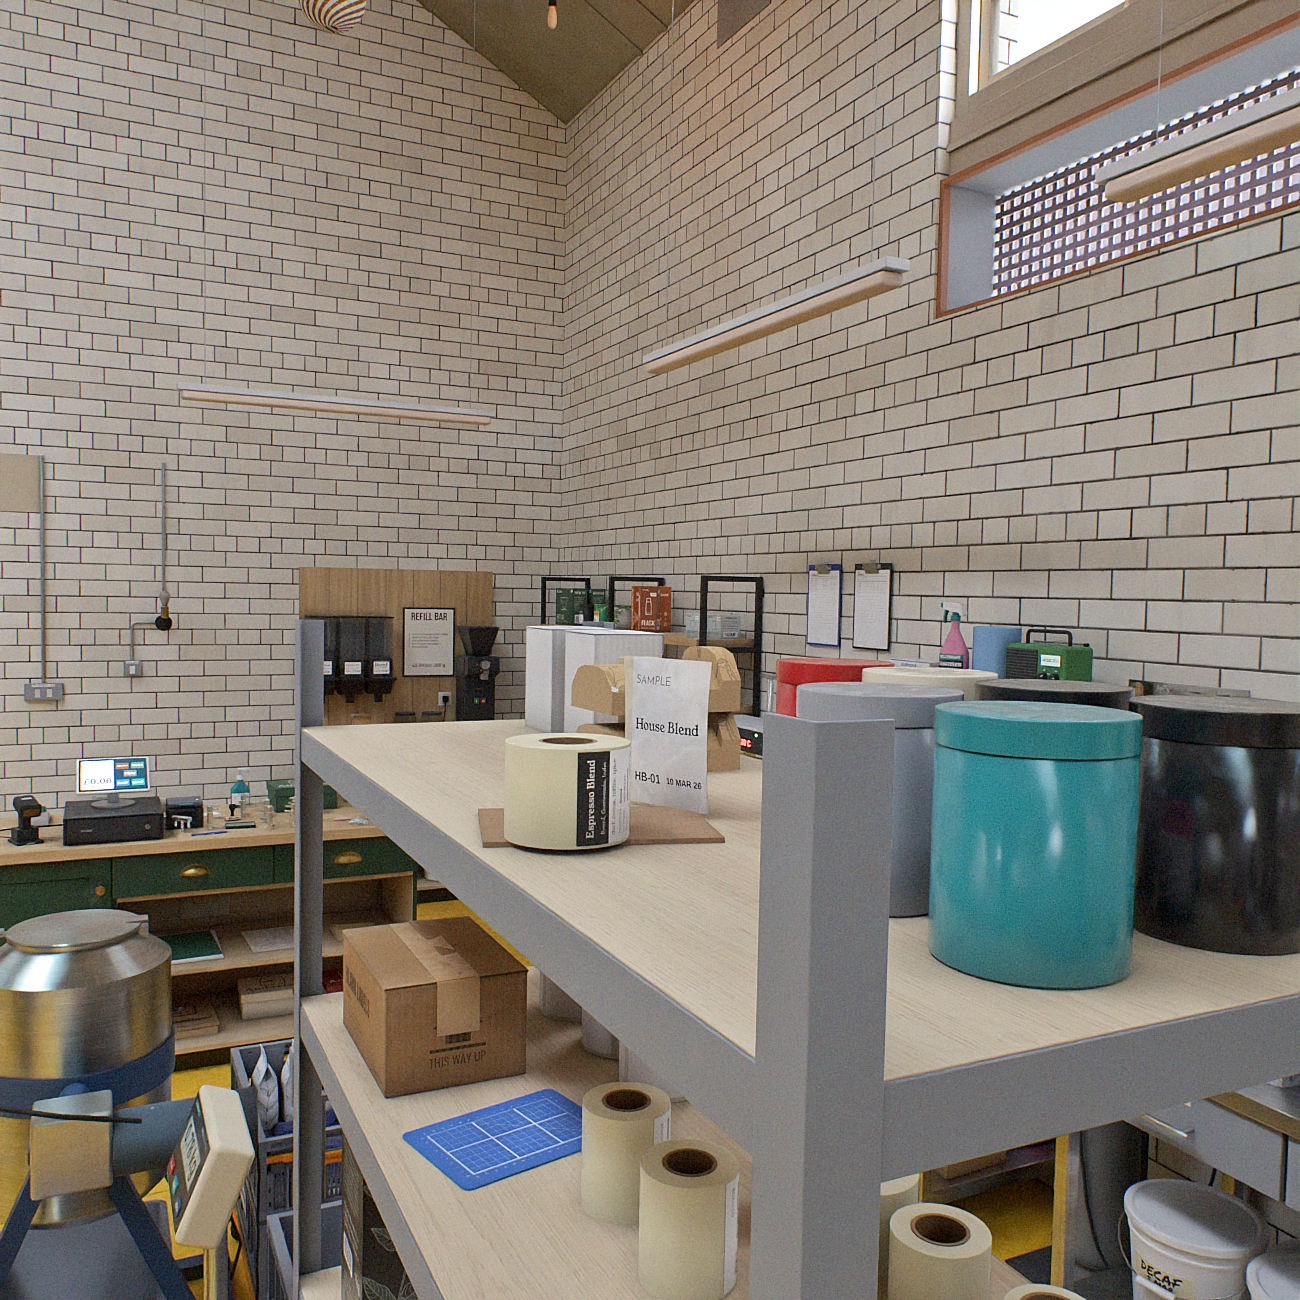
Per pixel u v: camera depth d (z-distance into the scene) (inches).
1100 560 132.50
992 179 155.35
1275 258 112.66
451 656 274.87
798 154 188.88
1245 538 115.76
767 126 197.53
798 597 189.59
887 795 16.67
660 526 235.84
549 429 284.17
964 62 156.73
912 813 25.65
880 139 169.16
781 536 194.19
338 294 259.98
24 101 230.83
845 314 177.28
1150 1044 19.57
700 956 22.77
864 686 27.95
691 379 223.22
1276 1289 90.29
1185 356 122.02
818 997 16.32
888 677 32.82
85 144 236.02
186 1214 68.84
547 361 282.95
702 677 36.37
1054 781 20.96
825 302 128.78
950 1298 32.18
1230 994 21.16
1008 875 21.30
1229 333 117.27
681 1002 20.23
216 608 252.22
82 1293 110.61
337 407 213.98
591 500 268.64
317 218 257.05
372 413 217.04
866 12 172.06
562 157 281.73
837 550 179.53
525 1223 38.40
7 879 154.93
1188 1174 122.23
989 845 21.49
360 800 44.36
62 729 240.15
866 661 38.57
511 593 282.18
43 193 233.19
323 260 258.12
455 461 274.11
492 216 274.77
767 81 197.45
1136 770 21.71
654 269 237.73
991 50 154.78
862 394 173.46
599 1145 38.53
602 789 31.31
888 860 16.74
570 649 54.72
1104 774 21.05
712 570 216.02
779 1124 16.94
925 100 159.95
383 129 262.35
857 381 174.58
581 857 31.01
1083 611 134.82
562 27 247.45
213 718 253.22
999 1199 137.04
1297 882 23.51
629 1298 34.44
